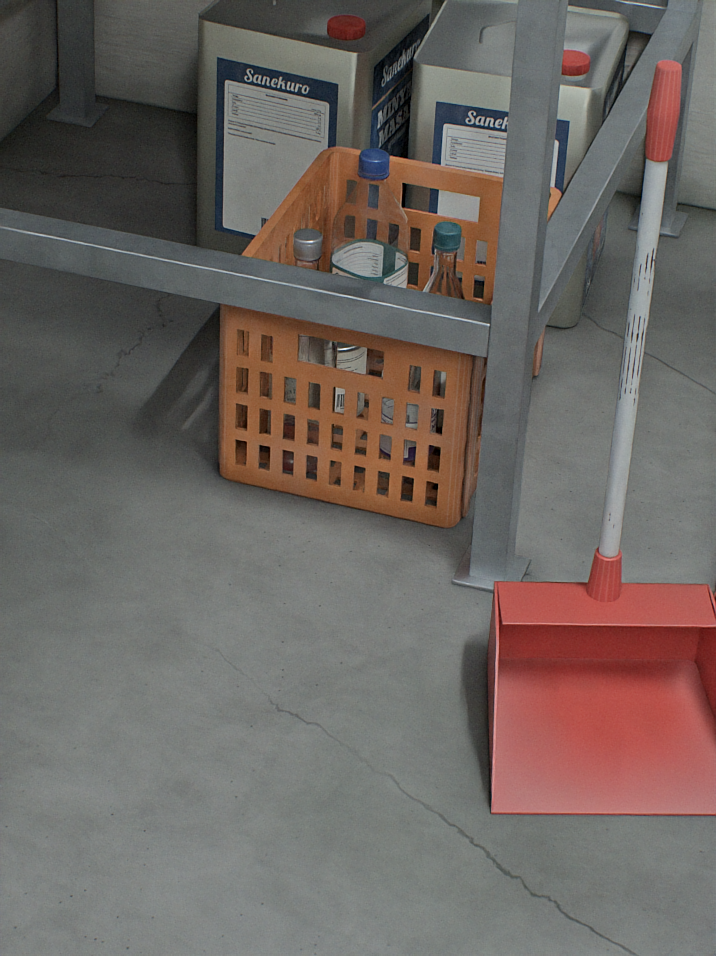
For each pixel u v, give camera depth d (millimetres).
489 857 2285
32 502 2728
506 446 2537
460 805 2343
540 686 2493
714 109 3286
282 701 2461
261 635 2548
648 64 2998
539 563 2673
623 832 2321
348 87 2981
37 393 2914
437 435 2653
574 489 2794
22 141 3457
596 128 2935
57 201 3314
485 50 2990
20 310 3072
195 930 2190
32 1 3444
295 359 2658
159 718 2431
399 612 2590
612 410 2937
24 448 2817
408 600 2608
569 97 2910
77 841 2279
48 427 2855
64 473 2778
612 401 2953
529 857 2287
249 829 2303
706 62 3254
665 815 2343
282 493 2763
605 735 2433
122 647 2522
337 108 3002
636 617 2435
